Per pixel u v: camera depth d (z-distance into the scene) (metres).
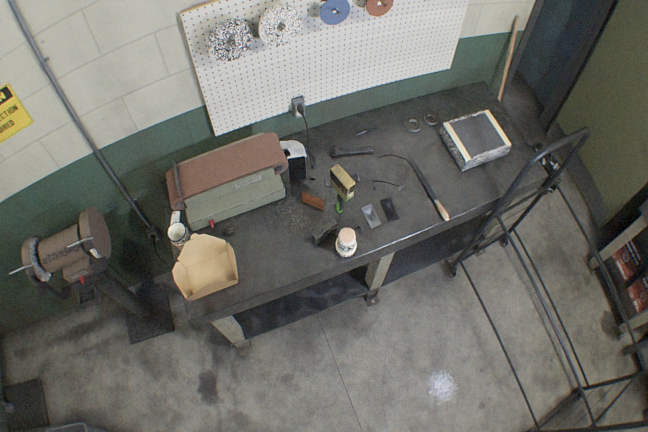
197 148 1.693
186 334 2.338
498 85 2.169
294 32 1.262
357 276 2.307
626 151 2.141
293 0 1.224
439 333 2.351
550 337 2.305
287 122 1.798
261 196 1.645
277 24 1.210
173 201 1.481
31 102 1.063
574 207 2.744
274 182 1.672
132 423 2.062
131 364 2.232
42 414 1.963
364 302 2.443
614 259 2.309
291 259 1.601
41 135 1.200
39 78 1.011
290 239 1.638
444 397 2.174
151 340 2.310
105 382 2.164
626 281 2.249
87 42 1.018
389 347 2.319
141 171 1.648
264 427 2.104
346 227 1.662
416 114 1.933
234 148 1.580
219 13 1.154
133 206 1.787
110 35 1.047
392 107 1.950
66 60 1.024
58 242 1.397
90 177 1.519
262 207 1.701
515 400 2.136
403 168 1.790
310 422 2.123
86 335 2.294
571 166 2.817
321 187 1.744
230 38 1.178
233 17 1.191
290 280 1.563
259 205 1.685
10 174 1.244
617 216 2.633
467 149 1.750
